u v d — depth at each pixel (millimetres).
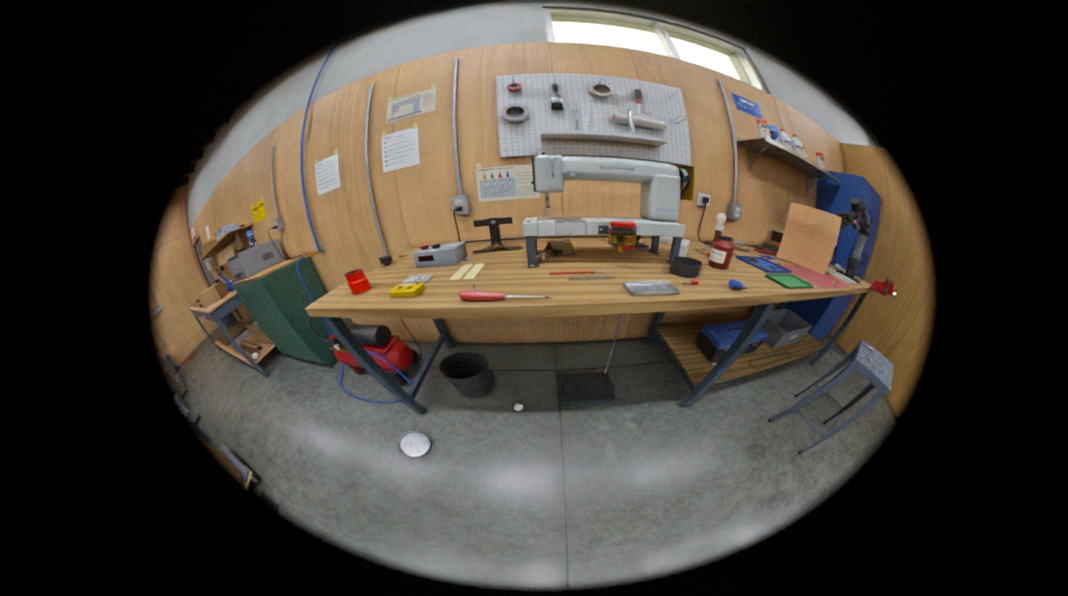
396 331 1514
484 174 895
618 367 1280
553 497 515
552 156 518
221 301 596
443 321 1441
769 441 526
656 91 540
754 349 975
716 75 347
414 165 836
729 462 510
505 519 390
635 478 570
